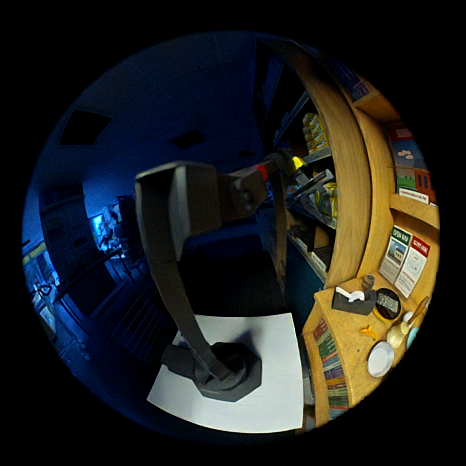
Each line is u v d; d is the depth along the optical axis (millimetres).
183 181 52
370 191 187
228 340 302
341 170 194
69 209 757
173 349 232
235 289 1445
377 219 181
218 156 3118
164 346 703
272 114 480
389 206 147
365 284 212
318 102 118
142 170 2261
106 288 1511
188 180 53
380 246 207
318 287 395
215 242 3152
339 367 112
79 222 1040
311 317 352
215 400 100
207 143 2072
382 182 133
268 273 1601
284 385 118
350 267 293
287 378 136
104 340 529
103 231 2972
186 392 117
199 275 1777
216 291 1467
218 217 70
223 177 74
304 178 243
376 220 183
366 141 107
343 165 186
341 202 226
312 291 449
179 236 63
